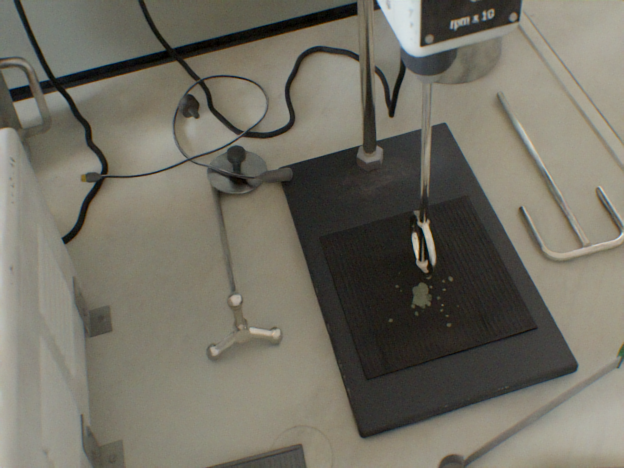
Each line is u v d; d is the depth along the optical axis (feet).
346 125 3.151
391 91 3.257
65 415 2.027
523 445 2.222
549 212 2.758
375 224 2.711
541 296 2.537
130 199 3.003
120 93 3.427
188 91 3.350
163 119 3.286
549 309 2.502
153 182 3.051
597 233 2.678
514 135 3.021
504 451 2.216
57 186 3.089
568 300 2.517
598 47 3.307
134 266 2.787
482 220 2.684
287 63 3.446
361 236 2.683
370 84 2.658
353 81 3.323
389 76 3.320
